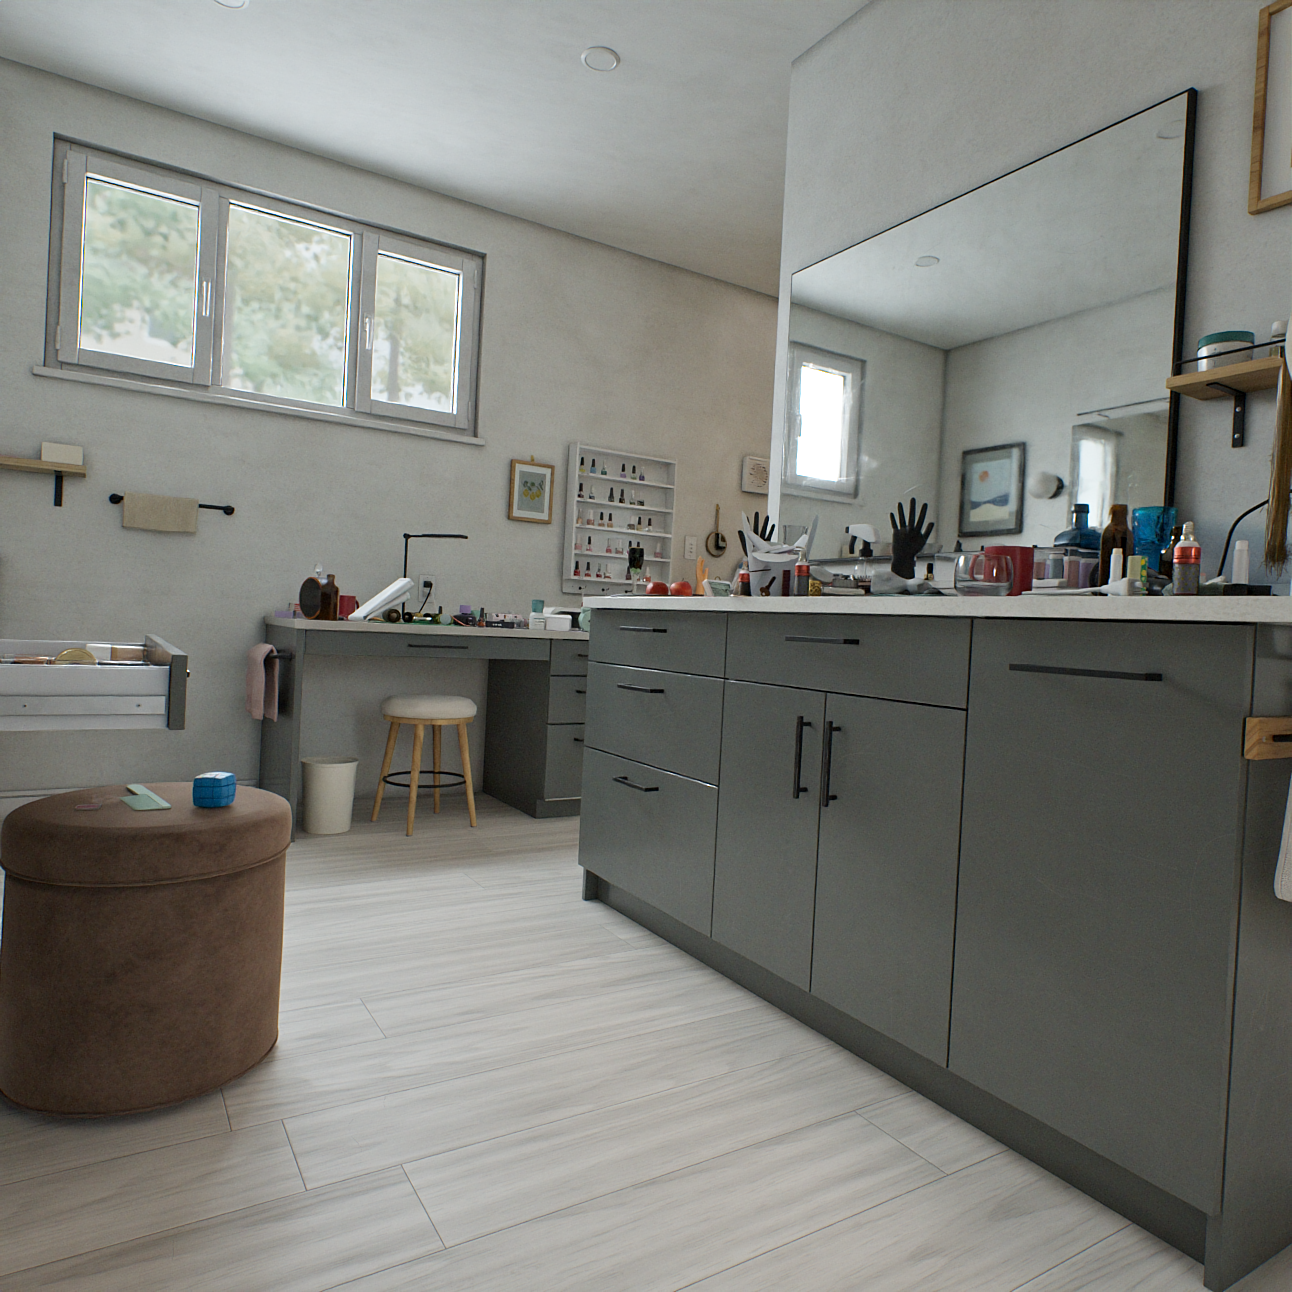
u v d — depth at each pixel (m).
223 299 3.415
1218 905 1.087
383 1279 1.046
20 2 2.713
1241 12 1.684
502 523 4.004
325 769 3.079
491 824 3.376
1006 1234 1.182
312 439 3.562
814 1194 1.246
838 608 1.628
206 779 1.458
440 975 1.937
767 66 2.837
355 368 3.684
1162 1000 1.139
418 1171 1.252
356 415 3.693
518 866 2.822
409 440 3.768
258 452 3.459
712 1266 1.095
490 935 2.197
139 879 1.314
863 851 1.587
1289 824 1.049
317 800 3.085
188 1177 1.214
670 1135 1.373
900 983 1.504
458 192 3.787
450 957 2.042
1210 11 1.733
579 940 2.193
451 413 3.884
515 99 3.088
